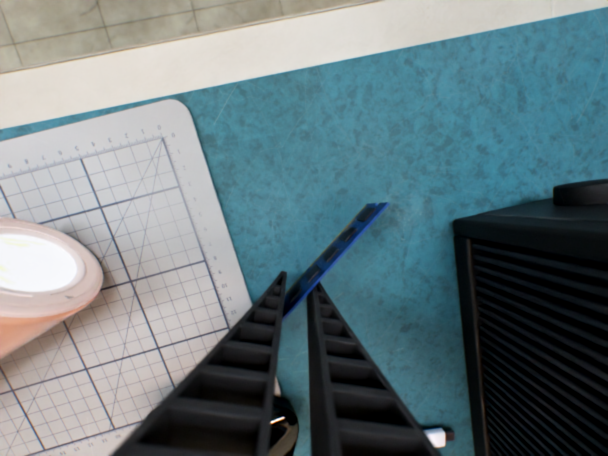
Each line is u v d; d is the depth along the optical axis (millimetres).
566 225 102
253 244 156
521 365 135
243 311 159
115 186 142
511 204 166
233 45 140
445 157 158
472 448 195
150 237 148
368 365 88
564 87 157
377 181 157
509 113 157
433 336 177
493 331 153
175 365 161
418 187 159
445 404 186
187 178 144
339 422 66
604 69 157
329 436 62
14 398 156
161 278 152
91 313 152
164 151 141
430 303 173
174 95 140
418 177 158
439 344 178
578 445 116
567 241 97
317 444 71
